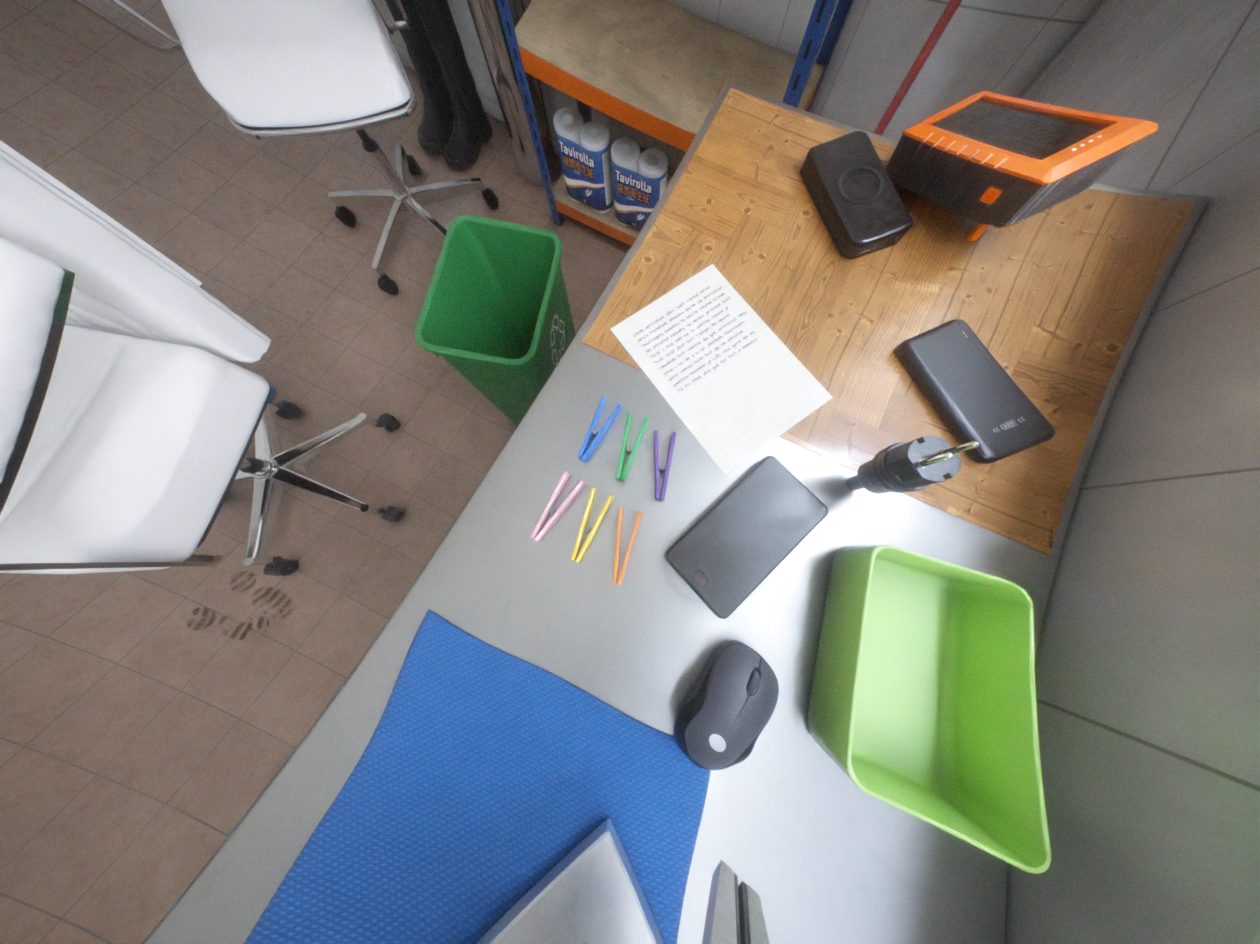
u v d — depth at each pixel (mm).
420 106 1540
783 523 278
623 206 1228
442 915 237
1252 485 241
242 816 974
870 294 346
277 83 877
